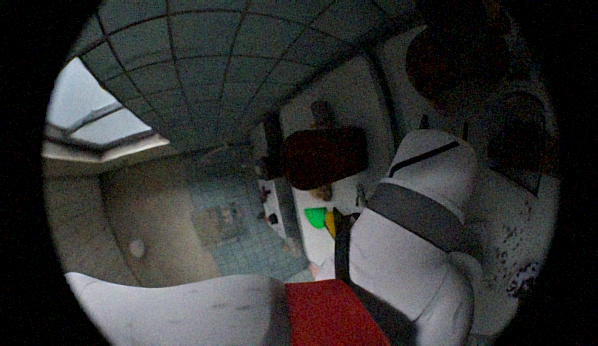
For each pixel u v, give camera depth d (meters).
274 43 0.213
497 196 0.085
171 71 0.180
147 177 0.850
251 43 0.198
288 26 0.173
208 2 0.082
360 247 0.076
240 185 1.336
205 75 0.247
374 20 0.155
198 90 0.295
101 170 0.437
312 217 0.495
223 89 0.337
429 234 0.054
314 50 0.254
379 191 0.091
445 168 0.067
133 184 0.757
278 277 1.495
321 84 0.358
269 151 0.637
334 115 0.348
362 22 0.165
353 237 0.086
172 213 0.971
